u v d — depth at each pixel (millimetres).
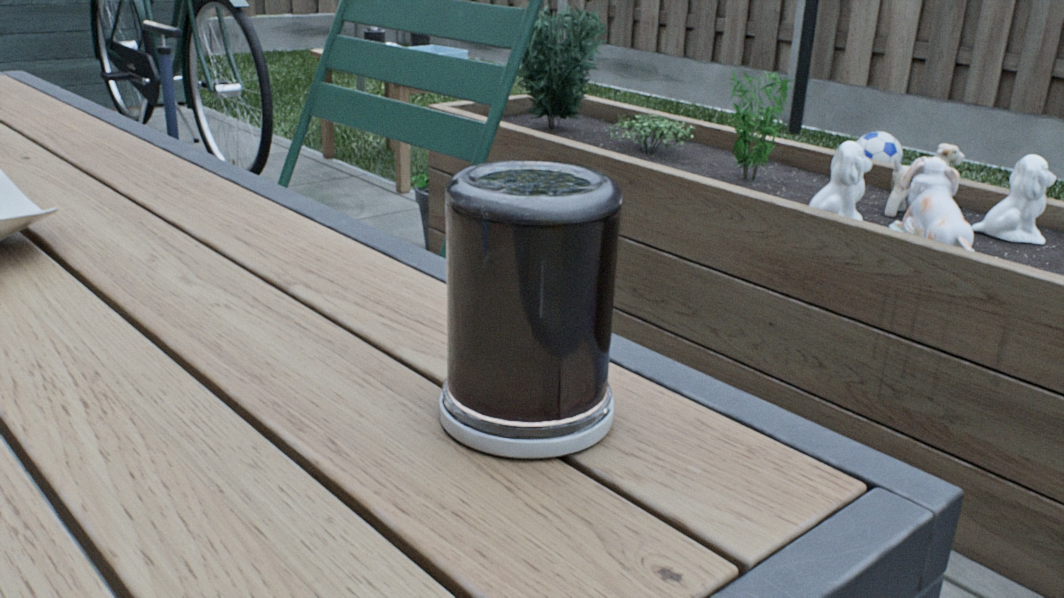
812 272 1690
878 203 1918
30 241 688
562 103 2430
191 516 382
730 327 1863
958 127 4399
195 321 561
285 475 412
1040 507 1464
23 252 663
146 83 3948
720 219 1824
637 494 409
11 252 662
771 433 461
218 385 490
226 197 806
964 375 1513
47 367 500
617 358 534
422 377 516
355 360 519
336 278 636
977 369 1494
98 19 4401
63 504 392
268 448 433
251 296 600
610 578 354
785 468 431
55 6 4433
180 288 609
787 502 406
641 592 347
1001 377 1467
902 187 1705
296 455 435
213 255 669
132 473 410
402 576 352
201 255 668
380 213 3293
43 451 424
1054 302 1382
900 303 1571
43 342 529
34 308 572
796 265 1713
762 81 5165
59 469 411
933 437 1578
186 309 577
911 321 1563
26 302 580
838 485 420
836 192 1750
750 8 5155
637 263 2023
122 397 473
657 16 5619
